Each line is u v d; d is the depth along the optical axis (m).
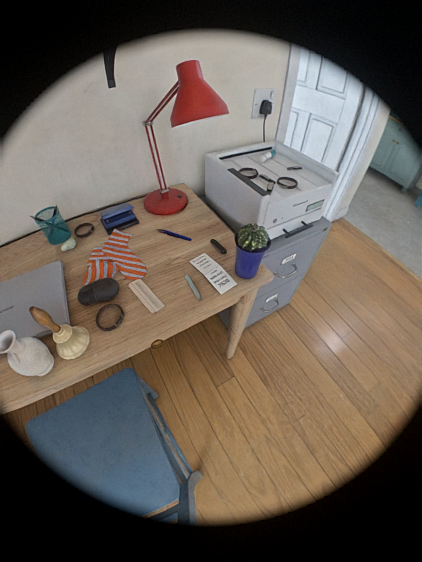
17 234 0.717
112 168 0.748
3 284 0.551
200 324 1.326
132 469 0.548
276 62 0.729
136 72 0.569
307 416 1.010
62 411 0.634
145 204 0.794
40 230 0.733
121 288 0.578
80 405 0.651
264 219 0.706
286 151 0.881
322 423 0.985
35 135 0.548
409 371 1.115
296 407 1.038
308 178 0.776
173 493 0.513
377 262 1.661
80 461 0.548
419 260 1.687
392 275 1.577
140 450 0.581
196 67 0.387
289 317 1.359
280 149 0.904
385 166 2.434
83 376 0.535
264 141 0.954
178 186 0.905
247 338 1.272
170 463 0.566
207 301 0.554
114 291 0.542
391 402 1.018
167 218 0.768
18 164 0.574
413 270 1.613
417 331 1.275
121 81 0.569
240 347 1.239
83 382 1.101
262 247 0.525
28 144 0.554
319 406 1.036
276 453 0.913
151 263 0.634
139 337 0.493
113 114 0.627
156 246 0.679
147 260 0.641
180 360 1.191
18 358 0.362
